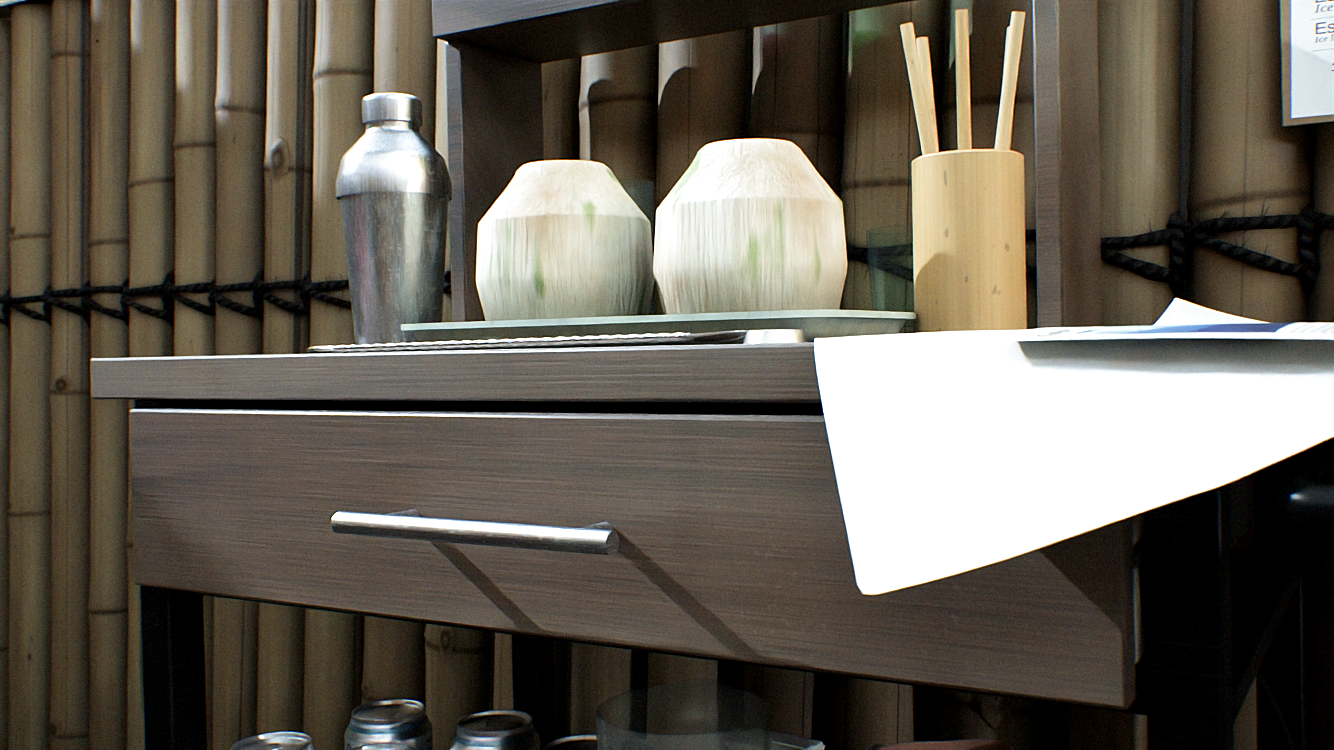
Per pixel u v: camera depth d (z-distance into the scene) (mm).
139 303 1586
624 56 1207
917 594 538
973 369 513
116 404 1639
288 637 1483
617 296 817
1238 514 810
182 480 788
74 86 1659
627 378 622
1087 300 918
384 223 950
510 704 1298
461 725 917
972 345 526
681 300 756
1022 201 799
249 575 758
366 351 740
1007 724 1032
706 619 593
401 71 1355
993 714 1031
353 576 713
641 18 1067
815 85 1110
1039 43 857
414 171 952
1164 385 469
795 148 770
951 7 1048
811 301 745
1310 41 879
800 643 568
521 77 1200
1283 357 455
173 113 1589
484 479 661
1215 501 501
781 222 735
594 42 1147
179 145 1541
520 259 808
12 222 1727
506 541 607
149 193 1583
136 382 822
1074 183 886
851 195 1089
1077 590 503
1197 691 506
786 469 569
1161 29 962
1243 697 558
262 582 752
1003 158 784
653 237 1228
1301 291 927
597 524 614
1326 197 907
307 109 1455
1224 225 925
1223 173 931
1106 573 497
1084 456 465
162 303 1594
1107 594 497
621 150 1212
